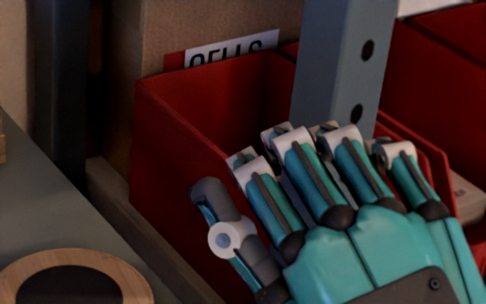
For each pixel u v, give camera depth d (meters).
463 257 0.289
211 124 0.908
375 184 0.298
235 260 0.309
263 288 0.303
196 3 0.857
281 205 0.303
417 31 0.953
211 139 0.917
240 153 0.328
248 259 0.305
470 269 0.288
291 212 0.301
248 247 0.306
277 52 0.901
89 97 0.932
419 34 0.948
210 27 0.877
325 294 0.283
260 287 0.304
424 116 0.965
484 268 0.783
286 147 0.314
